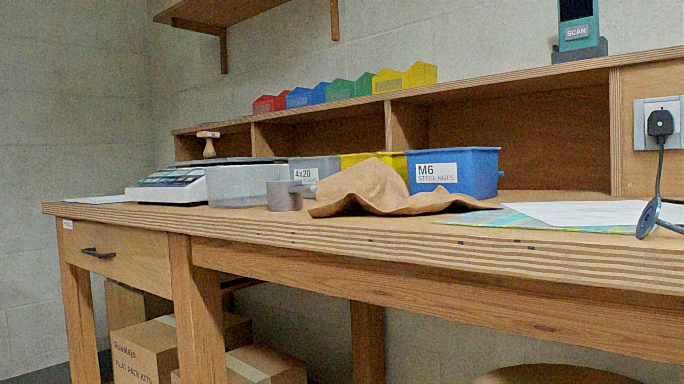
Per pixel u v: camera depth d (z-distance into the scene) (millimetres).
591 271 362
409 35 1221
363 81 1164
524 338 1069
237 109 1760
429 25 1178
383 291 558
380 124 1288
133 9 2153
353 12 1343
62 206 1254
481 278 470
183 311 880
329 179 723
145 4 2198
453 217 549
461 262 440
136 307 1794
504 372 734
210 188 902
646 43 859
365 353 1290
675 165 696
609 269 353
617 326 386
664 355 363
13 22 1774
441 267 457
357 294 587
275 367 1251
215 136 1188
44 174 1876
